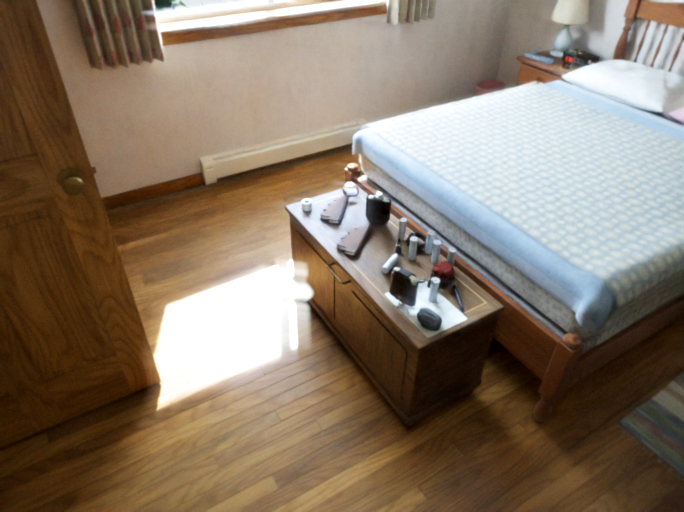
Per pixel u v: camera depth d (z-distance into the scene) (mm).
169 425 1888
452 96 3994
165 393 2000
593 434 1874
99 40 2494
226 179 3317
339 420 1911
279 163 3475
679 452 1814
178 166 3117
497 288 1896
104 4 2426
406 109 3821
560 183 2036
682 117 2518
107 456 1789
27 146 1329
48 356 1698
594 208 1893
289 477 1734
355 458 1791
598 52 3341
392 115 3781
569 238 1742
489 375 2083
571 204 1916
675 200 1937
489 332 1781
